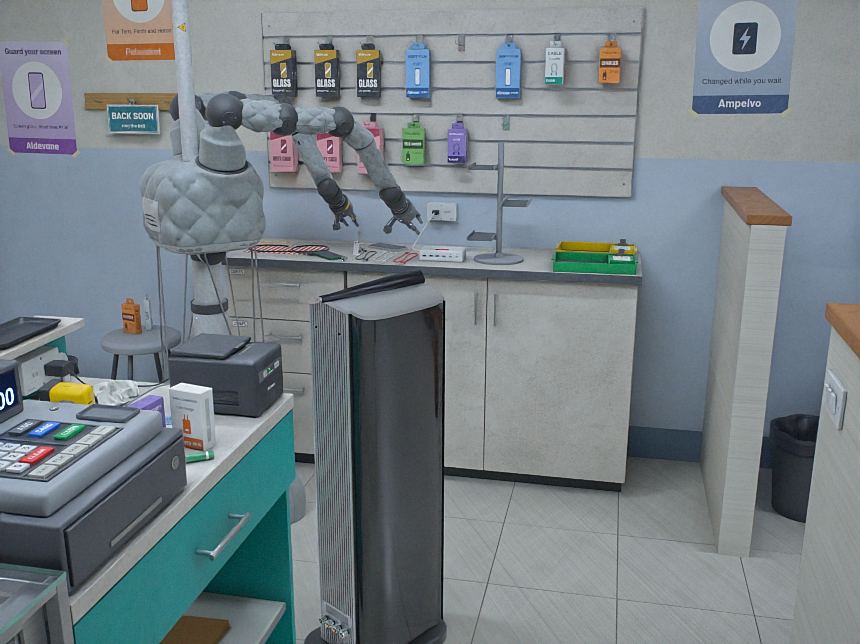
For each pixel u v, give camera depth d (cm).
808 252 334.5
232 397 172.0
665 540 304.1
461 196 357.6
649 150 337.1
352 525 221.1
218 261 292.8
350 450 215.5
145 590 129.9
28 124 390.8
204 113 301.6
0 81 388.3
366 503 219.2
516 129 343.9
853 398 144.8
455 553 295.7
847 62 314.5
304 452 357.0
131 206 390.7
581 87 334.5
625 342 316.3
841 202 327.3
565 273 311.3
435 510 237.3
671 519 318.6
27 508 111.5
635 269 307.7
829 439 158.6
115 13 368.4
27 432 129.3
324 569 234.5
